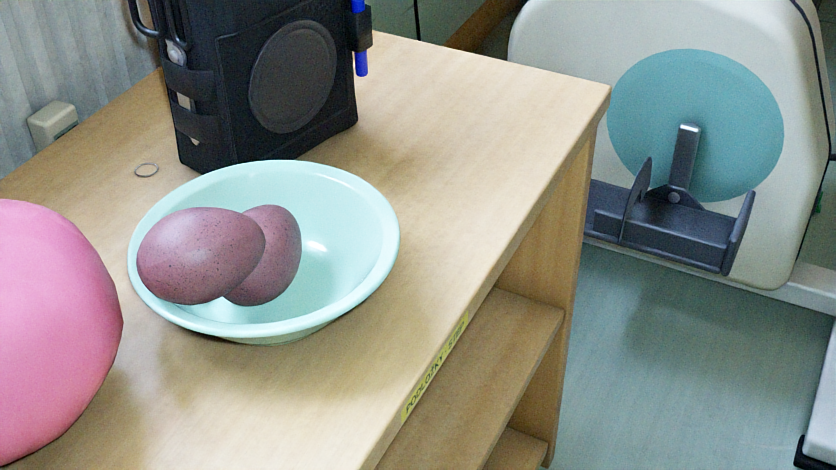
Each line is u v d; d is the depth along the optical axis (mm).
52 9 815
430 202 750
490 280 696
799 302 1375
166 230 561
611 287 1492
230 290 583
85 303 537
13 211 548
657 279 1505
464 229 724
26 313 508
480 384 962
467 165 788
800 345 1391
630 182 1333
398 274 685
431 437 911
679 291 1483
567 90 878
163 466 558
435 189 763
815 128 1181
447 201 751
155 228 567
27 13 791
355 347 630
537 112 850
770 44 1126
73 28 850
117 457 563
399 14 1715
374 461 577
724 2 1127
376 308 658
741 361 1368
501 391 954
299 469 555
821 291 1350
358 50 764
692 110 1221
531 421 1184
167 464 559
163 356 626
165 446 569
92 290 548
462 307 659
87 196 761
